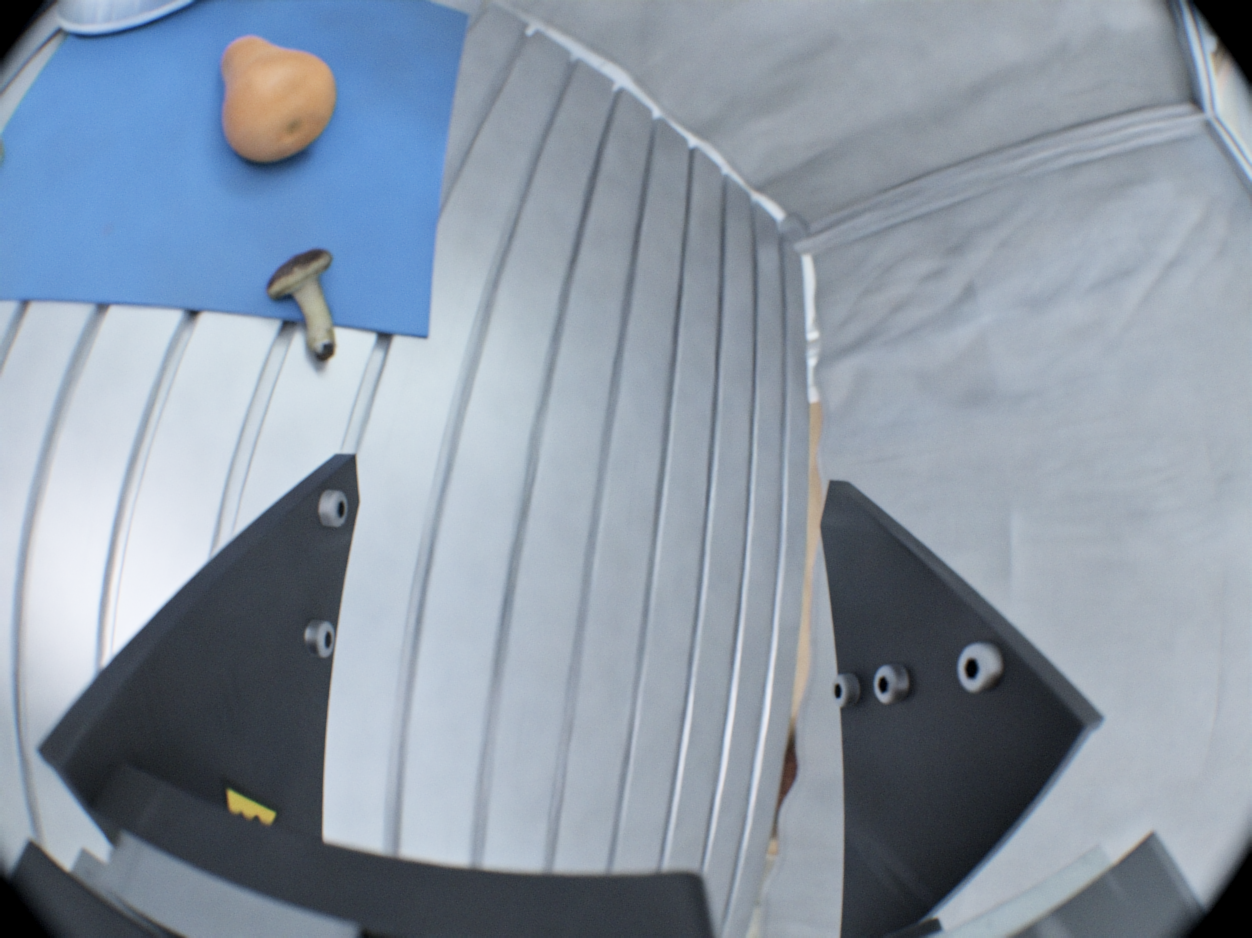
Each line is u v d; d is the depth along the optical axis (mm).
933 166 482
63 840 96
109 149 156
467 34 340
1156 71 197
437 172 307
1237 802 105
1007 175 418
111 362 172
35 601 129
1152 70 201
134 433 181
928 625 66
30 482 135
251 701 53
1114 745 242
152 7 134
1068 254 377
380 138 281
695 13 382
